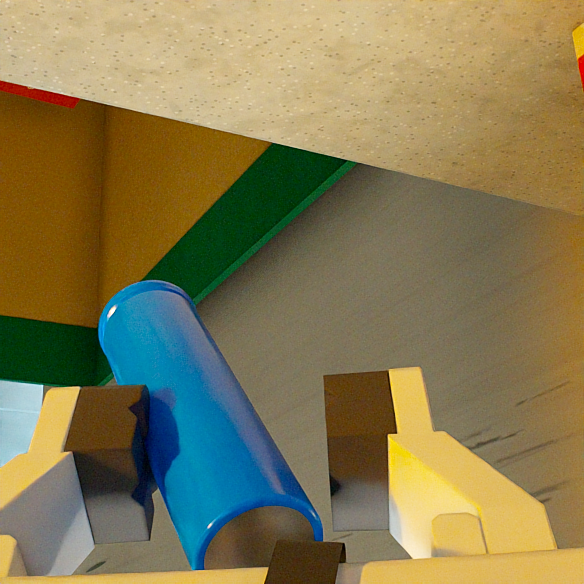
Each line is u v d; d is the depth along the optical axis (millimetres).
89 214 1183
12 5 265
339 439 136
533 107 323
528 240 538
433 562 104
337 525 144
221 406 147
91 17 272
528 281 533
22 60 288
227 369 161
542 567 102
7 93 1189
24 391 3425
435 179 366
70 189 1183
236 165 841
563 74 306
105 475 139
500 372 542
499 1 273
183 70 297
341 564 105
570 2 274
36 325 1101
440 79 307
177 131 987
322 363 716
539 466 504
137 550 991
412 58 296
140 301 176
